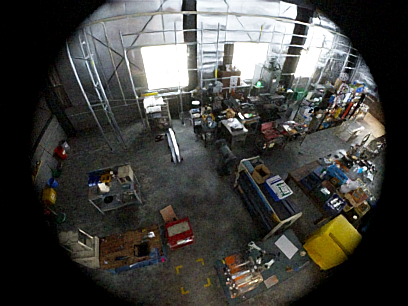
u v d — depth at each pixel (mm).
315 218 4038
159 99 6011
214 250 3490
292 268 2698
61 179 4668
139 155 5600
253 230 3839
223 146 4536
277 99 7142
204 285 2963
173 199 4410
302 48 7060
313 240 3006
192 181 4867
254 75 7121
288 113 7700
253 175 3433
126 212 4062
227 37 6097
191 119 7363
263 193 3187
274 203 3025
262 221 3511
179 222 3221
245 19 5786
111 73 5584
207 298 2781
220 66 6510
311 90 9586
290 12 5995
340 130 6797
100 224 3765
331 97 5936
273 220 3181
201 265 3251
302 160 5635
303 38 6697
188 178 4944
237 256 2552
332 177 4317
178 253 3415
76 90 5472
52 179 4424
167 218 3887
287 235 3177
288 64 8014
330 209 3420
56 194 4243
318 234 3087
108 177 3825
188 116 7543
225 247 3542
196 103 6137
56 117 5471
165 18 4972
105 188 3585
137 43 5224
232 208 4265
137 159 5458
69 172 4899
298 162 5559
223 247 3542
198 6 5013
